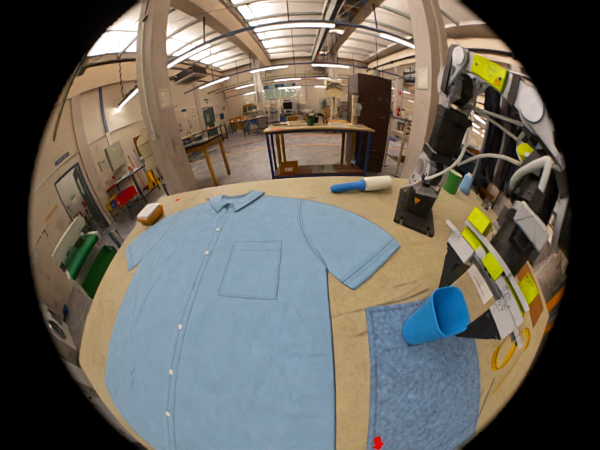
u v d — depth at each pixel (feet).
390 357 0.504
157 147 4.395
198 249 1.112
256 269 0.968
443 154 0.772
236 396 0.402
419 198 1.130
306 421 0.319
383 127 6.580
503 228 0.214
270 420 0.319
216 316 0.724
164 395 0.273
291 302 0.798
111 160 6.048
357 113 4.842
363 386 0.432
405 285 0.800
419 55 2.406
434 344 0.473
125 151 7.793
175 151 5.032
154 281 0.858
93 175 4.387
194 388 0.382
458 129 0.568
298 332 0.672
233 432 0.231
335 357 0.568
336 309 0.760
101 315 0.462
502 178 1.087
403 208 1.312
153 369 0.376
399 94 16.787
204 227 1.313
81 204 6.266
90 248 1.902
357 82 5.176
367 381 0.447
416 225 1.130
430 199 1.058
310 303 0.789
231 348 0.596
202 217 1.434
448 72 0.320
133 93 4.757
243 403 0.377
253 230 1.243
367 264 0.938
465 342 0.387
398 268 0.898
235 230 1.255
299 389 0.452
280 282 0.894
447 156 0.765
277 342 0.634
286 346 0.618
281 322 0.714
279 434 0.258
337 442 0.207
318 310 0.757
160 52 1.797
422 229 1.088
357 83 5.212
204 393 0.376
